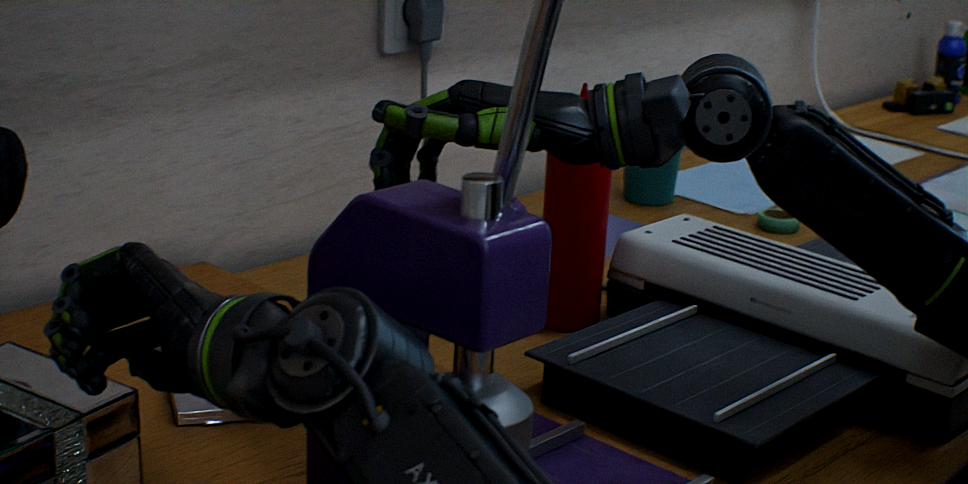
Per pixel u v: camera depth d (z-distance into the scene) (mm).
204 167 1316
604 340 1135
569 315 1244
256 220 1377
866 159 991
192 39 1270
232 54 1306
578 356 1092
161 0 1235
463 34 1513
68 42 1180
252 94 1335
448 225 763
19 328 1154
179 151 1291
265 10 1320
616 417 1066
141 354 864
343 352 682
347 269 825
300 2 1347
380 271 806
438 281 774
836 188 976
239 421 1018
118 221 1263
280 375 696
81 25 1185
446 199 801
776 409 1027
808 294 1140
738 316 1194
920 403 1071
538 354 1105
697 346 1131
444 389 680
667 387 1056
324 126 1408
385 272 803
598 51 1680
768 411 1023
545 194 1232
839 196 977
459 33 1509
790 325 1142
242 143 1341
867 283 1161
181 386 801
